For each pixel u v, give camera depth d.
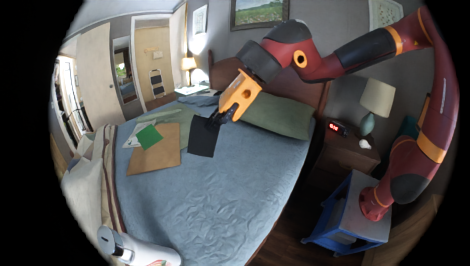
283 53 0.227
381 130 0.694
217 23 1.177
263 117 0.698
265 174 0.473
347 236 0.329
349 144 0.622
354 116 0.824
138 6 0.804
